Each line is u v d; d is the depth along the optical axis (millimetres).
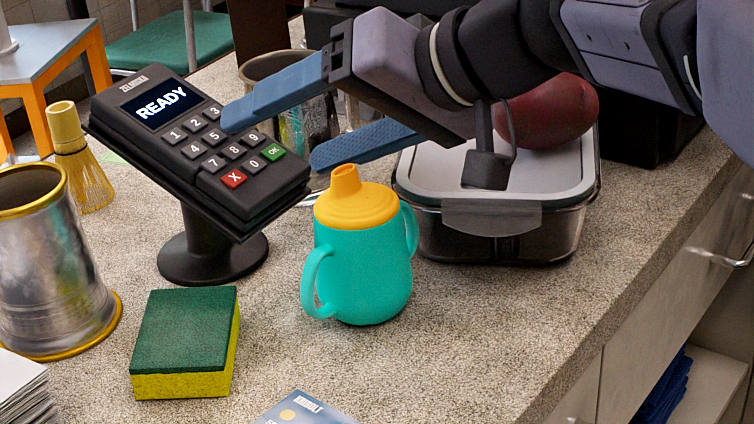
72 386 763
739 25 364
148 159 784
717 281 1017
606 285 761
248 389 729
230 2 1123
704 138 922
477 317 753
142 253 897
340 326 770
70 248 759
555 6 530
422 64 641
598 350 753
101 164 1053
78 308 784
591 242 809
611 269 776
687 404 1427
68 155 942
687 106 442
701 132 932
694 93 420
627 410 891
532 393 680
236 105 749
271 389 725
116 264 889
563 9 521
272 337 772
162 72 817
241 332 783
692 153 902
